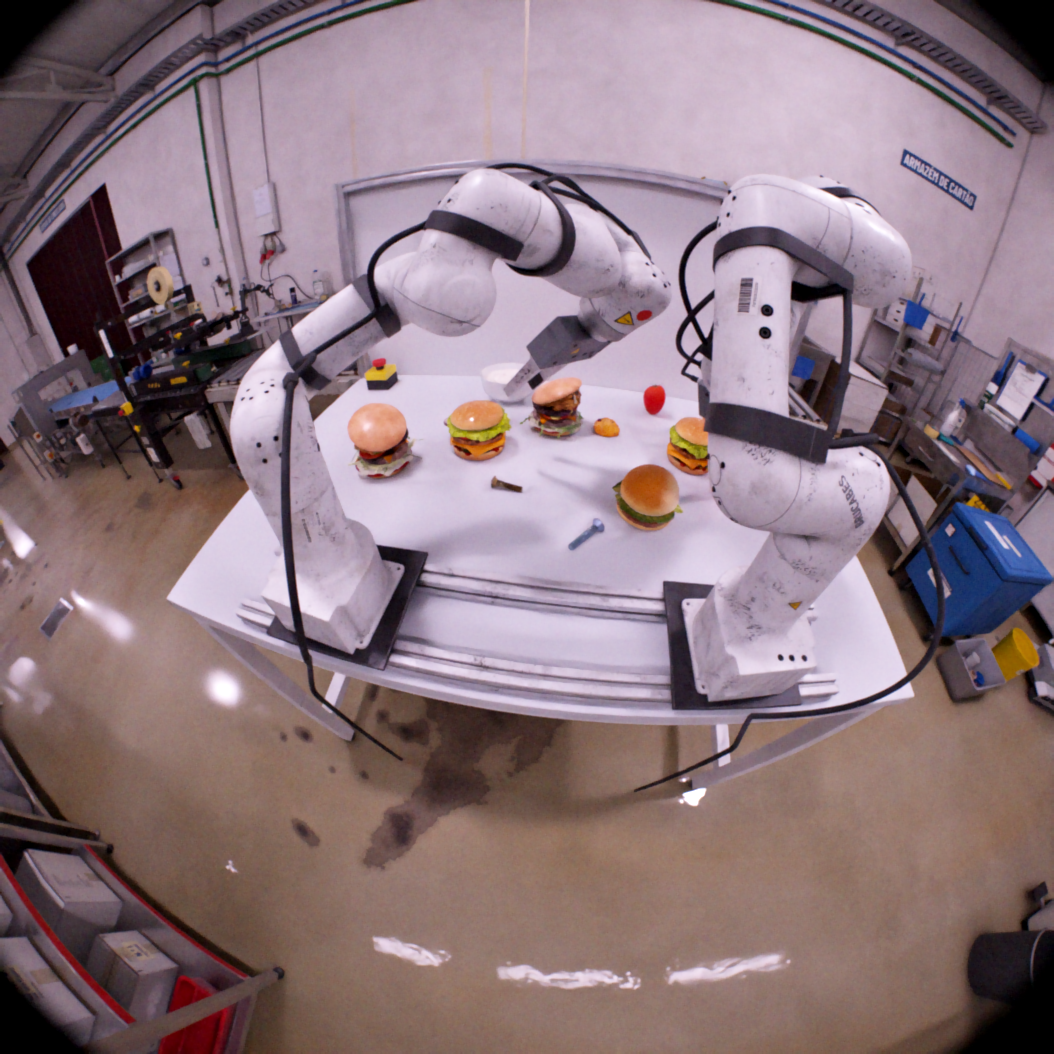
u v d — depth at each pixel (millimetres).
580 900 721
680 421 698
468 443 683
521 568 534
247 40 1060
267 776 913
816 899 584
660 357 904
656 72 1434
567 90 1671
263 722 1055
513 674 394
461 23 1252
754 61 1147
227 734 987
